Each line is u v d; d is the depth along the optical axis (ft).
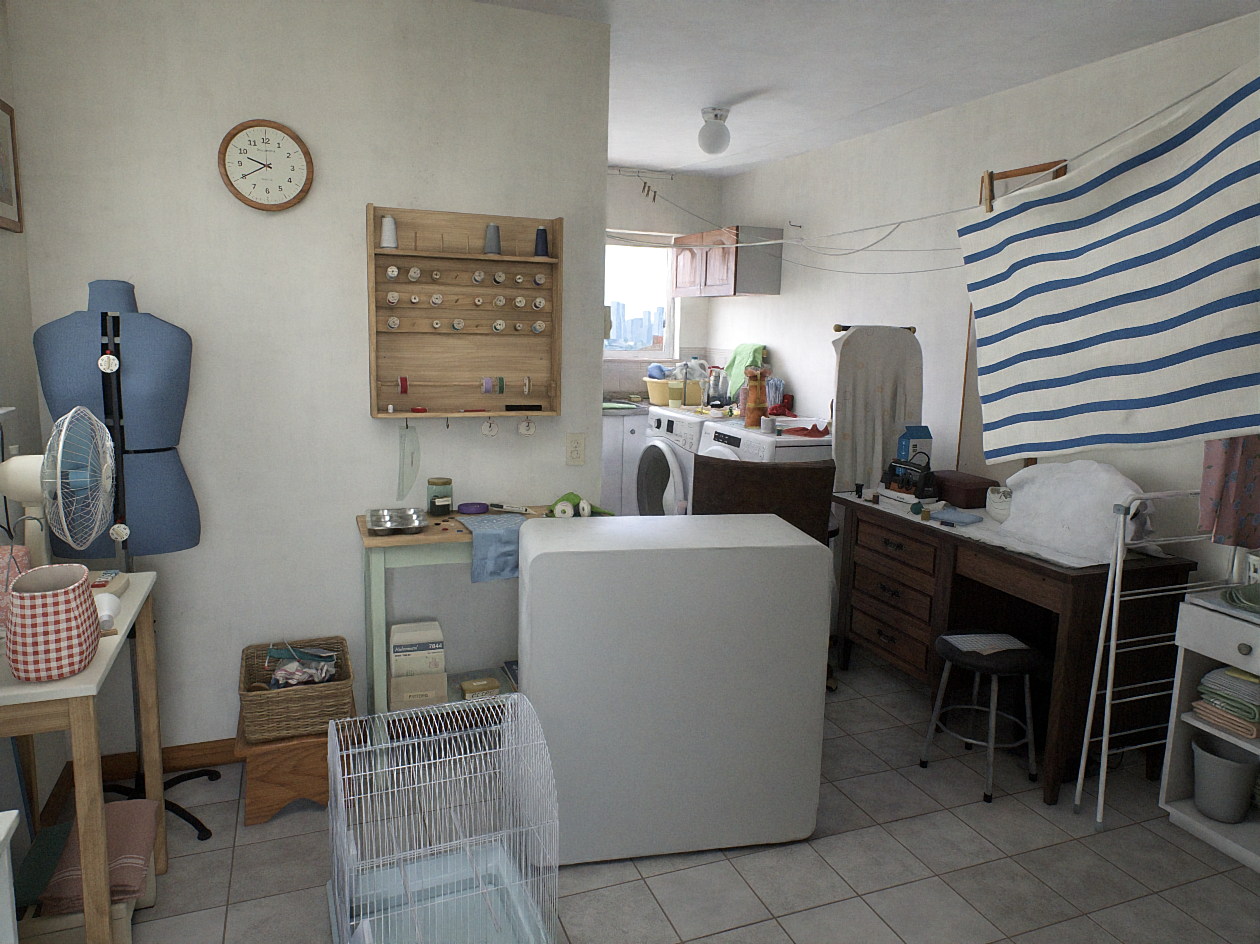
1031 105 11.250
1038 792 9.077
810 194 16.066
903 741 10.106
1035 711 9.903
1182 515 9.503
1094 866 7.845
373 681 8.574
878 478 12.791
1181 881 7.669
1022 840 8.208
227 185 8.265
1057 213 4.491
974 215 4.974
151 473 7.527
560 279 9.454
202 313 8.461
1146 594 8.881
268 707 7.913
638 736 7.520
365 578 9.255
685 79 11.558
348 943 5.753
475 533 8.598
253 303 8.615
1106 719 8.257
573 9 9.087
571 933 6.787
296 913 6.928
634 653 7.390
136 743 8.040
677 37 9.876
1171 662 9.150
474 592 9.925
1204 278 3.669
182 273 8.346
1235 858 8.015
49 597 4.899
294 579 9.165
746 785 7.817
